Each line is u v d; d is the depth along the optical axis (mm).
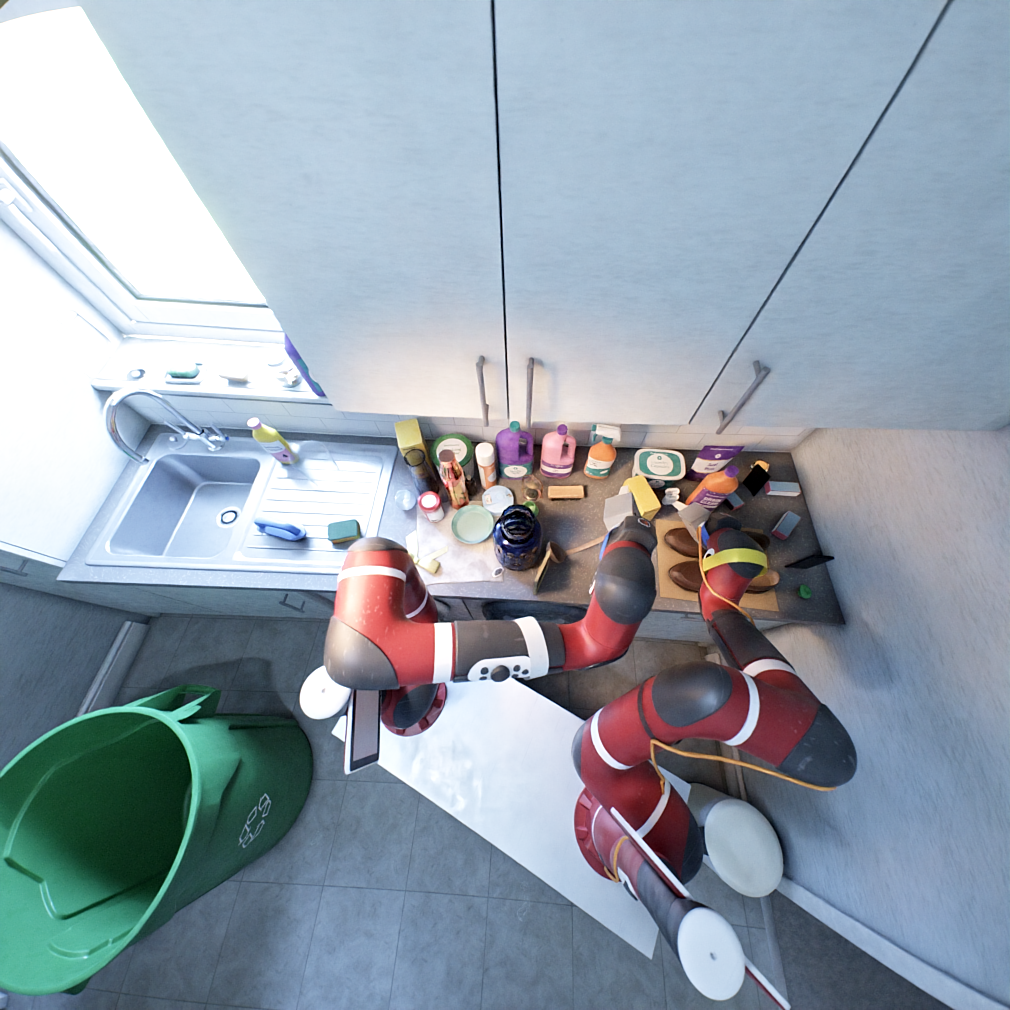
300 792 1705
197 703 1335
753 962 1549
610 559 629
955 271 566
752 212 511
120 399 1155
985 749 846
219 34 407
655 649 2020
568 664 646
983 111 422
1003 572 826
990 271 564
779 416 832
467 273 594
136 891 1441
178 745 1669
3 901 1145
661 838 774
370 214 536
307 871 1674
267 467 1453
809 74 407
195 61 425
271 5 388
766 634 1549
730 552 903
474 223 535
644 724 649
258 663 2022
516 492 1397
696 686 576
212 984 1543
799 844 1365
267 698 1951
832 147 454
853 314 627
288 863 1687
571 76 415
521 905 1618
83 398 1330
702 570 971
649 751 677
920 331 649
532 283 601
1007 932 789
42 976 1029
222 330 1389
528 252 563
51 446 1252
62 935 1168
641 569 603
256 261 606
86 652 1851
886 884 1055
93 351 1352
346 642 559
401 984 1533
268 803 1486
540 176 487
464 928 1593
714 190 492
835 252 549
